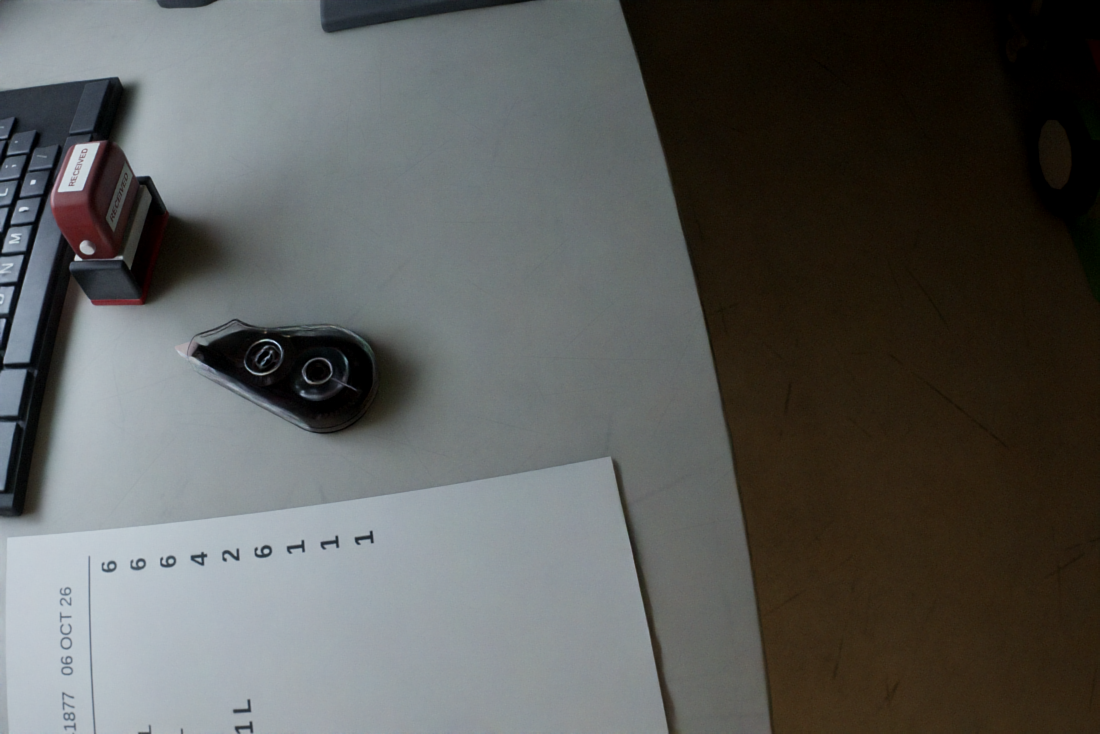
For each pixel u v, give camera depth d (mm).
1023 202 1537
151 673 353
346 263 463
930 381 1363
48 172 505
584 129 496
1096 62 1521
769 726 314
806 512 1276
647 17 1911
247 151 515
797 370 1409
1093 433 1250
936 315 1429
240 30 579
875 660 1128
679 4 1928
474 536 376
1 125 532
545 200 471
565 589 358
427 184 486
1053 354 1349
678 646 340
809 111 1716
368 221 476
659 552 364
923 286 1464
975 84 1725
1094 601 1085
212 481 404
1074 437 1255
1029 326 1387
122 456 415
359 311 446
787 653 1160
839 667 1133
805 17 1876
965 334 1400
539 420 404
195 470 407
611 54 528
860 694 1103
